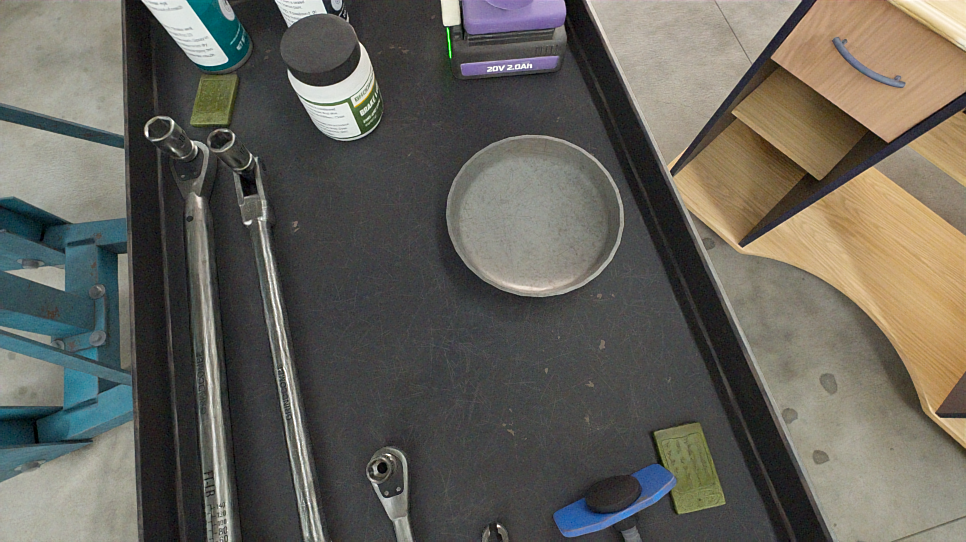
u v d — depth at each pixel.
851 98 0.742
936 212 1.291
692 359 0.371
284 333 0.366
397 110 0.450
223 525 0.314
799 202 0.965
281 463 0.351
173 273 0.401
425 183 0.425
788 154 1.004
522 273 0.386
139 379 0.337
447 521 0.337
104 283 1.080
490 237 0.396
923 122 0.681
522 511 0.338
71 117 1.438
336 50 0.358
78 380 0.987
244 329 0.384
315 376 0.371
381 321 0.384
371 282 0.395
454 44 0.426
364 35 0.481
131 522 1.074
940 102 0.652
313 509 0.324
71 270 1.068
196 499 0.344
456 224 0.389
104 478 1.105
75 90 1.471
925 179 1.324
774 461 0.330
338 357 0.375
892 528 1.045
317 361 0.375
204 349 0.354
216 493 0.320
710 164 1.264
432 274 0.397
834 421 1.121
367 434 0.356
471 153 0.434
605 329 0.379
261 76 0.466
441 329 0.381
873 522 1.050
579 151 0.394
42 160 1.390
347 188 0.424
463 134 0.441
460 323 0.383
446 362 0.373
